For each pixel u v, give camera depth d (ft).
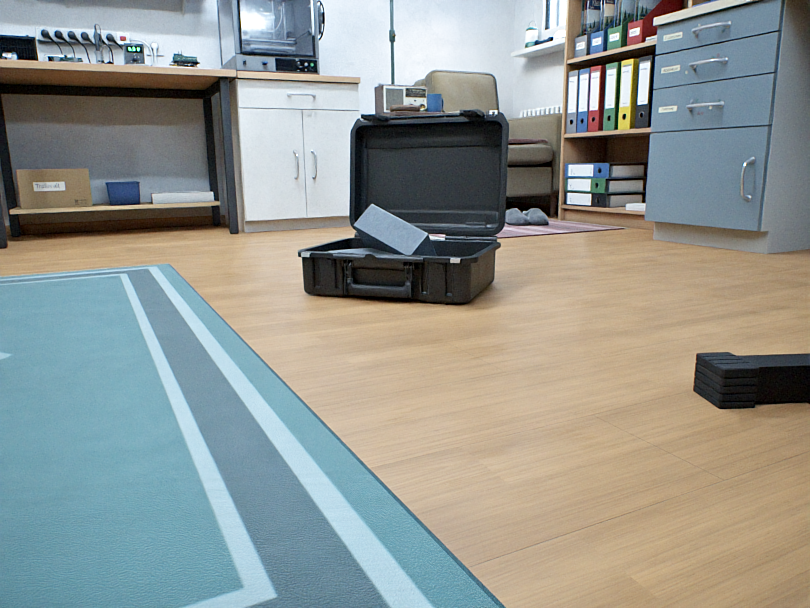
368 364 3.325
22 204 9.343
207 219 11.535
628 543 1.728
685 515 1.859
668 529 1.790
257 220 10.236
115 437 2.425
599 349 3.526
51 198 9.506
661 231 8.315
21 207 9.344
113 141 10.648
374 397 2.851
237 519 1.847
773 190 6.859
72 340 3.818
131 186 9.946
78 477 2.112
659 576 1.587
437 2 12.737
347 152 10.483
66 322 4.273
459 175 5.764
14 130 9.995
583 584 1.562
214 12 10.953
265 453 2.272
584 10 10.459
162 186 11.125
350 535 1.759
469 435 2.436
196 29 10.879
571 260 6.746
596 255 7.080
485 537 1.768
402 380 3.070
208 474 2.122
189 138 11.170
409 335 3.878
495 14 13.365
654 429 2.462
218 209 11.335
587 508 1.907
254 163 9.849
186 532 1.784
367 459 2.250
